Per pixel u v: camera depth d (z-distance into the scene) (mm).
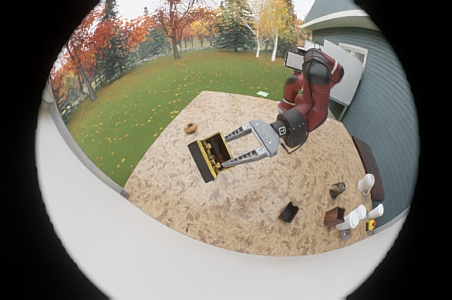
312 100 243
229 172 621
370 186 370
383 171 600
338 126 950
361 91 1130
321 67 192
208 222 450
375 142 864
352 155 680
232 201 518
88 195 93
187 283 54
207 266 124
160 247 128
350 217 286
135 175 578
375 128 861
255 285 73
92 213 63
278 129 294
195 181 582
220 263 159
